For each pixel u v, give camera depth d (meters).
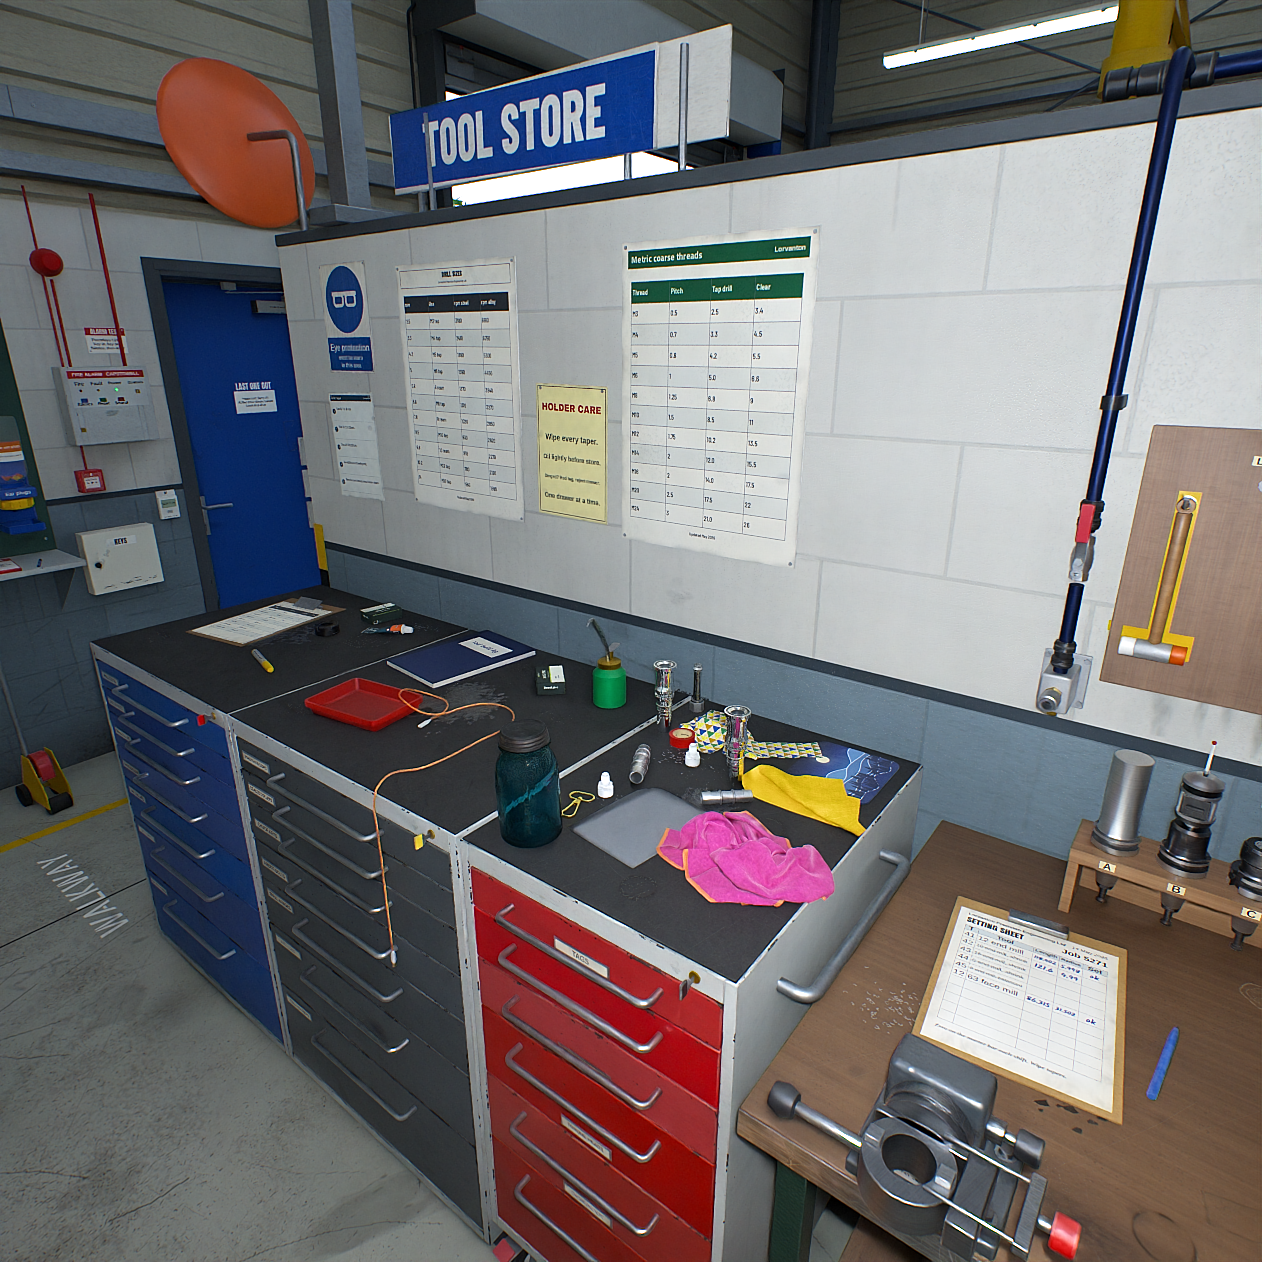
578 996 1.157
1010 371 1.208
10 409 3.043
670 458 1.625
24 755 3.166
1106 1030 1.005
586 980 1.135
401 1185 1.727
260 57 3.533
